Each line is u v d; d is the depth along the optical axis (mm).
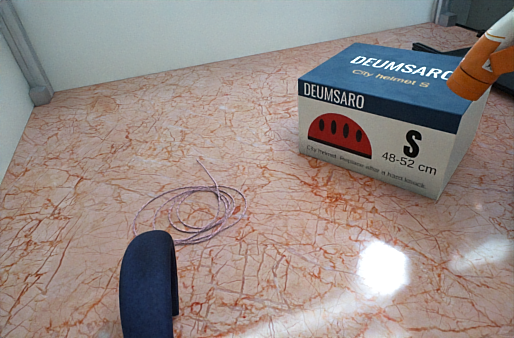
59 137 786
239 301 429
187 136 747
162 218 555
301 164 639
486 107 748
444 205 530
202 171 645
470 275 433
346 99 542
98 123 825
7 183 661
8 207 605
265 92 889
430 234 489
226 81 962
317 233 506
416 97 495
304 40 1137
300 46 1141
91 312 433
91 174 664
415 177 540
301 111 610
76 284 467
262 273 459
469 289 418
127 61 1009
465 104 469
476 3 2782
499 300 405
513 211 510
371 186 577
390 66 588
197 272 468
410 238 486
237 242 504
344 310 409
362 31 1182
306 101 592
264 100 854
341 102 550
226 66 1051
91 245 521
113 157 704
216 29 1034
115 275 474
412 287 426
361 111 537
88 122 832
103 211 578
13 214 590
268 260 474
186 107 856
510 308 396
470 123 538
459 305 404
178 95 914
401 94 506
